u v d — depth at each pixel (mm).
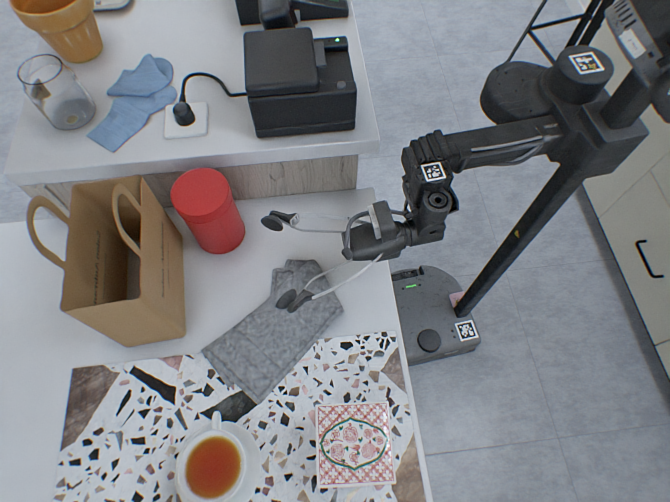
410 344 1409
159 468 725
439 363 1541
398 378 790
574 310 1628
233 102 881
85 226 744
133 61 933
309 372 794
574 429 1446
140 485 714
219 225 811
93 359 807
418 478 719
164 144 834
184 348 816
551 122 698
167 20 991
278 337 812
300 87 732
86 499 706
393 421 758
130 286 871
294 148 833
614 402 1484
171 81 907
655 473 1389
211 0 1022
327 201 960
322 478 619
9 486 716
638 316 1618
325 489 712
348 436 642
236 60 934
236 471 678
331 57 806
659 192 1392
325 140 838
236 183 910
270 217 723
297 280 839
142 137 841
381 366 799
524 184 1878
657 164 1388
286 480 718
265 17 817
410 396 779
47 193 855
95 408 767
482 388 1503
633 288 1551
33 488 715
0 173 1901
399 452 736
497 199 1844
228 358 793
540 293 1657
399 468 725
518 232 953
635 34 385
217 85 902
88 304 709
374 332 830
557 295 1654
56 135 843
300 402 771
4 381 790
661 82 400
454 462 1402
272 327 822
